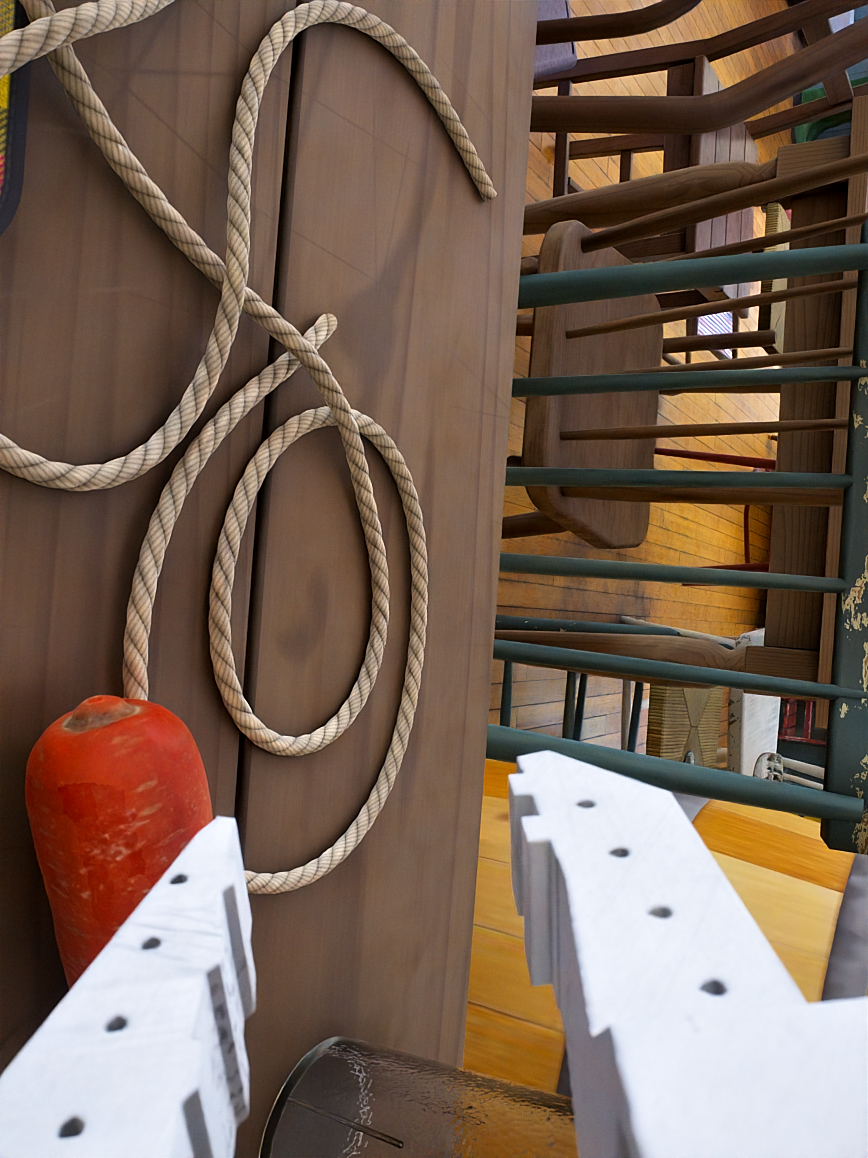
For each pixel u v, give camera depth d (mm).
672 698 1654
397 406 337
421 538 345
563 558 715
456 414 373
